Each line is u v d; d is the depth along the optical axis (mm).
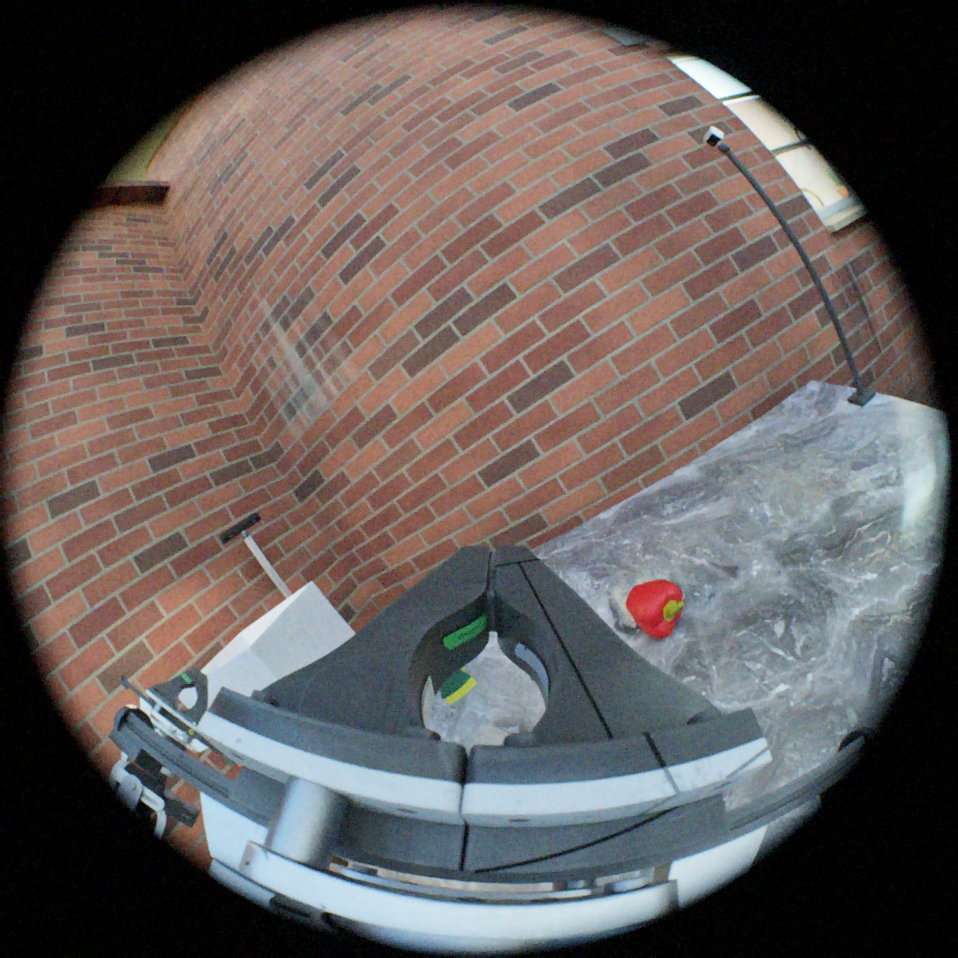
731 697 256
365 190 940
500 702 502
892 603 151
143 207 998
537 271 921
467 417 1127
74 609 440
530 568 89
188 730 227
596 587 641
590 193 786
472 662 664
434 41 591
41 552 392
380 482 1293
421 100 751
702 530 554
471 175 850
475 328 1027
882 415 318
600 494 1089
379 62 674
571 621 69
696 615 403
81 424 633
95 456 668
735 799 149
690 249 762
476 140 793
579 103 647
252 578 1058
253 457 1315
